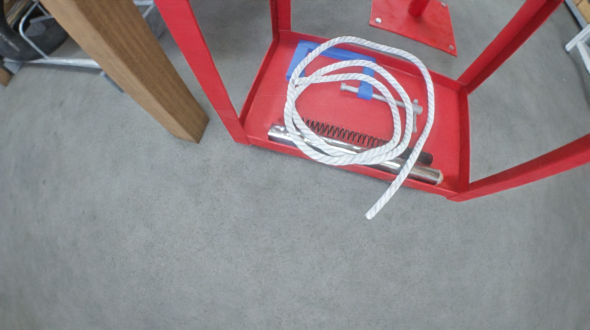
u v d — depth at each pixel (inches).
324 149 13.83
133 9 8.77
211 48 24.55
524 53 26.79
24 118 22.43
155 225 18.75
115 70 10.43
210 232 18.73
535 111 23.16
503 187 9.79
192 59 7.59
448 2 28.97
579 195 19.35
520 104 23.33
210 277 17.60
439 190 13.64
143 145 21.00
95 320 15.45
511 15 30.25
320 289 17.46
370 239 18.66
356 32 25.45
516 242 18.07
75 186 19.56
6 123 22.32
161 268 17.63
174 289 17.14
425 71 15.77
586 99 25.31
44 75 24.83
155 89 12.90
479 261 17.74
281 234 18.79
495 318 15.74
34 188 19.25
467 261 17.81
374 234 18.78
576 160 5.15
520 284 16.61
